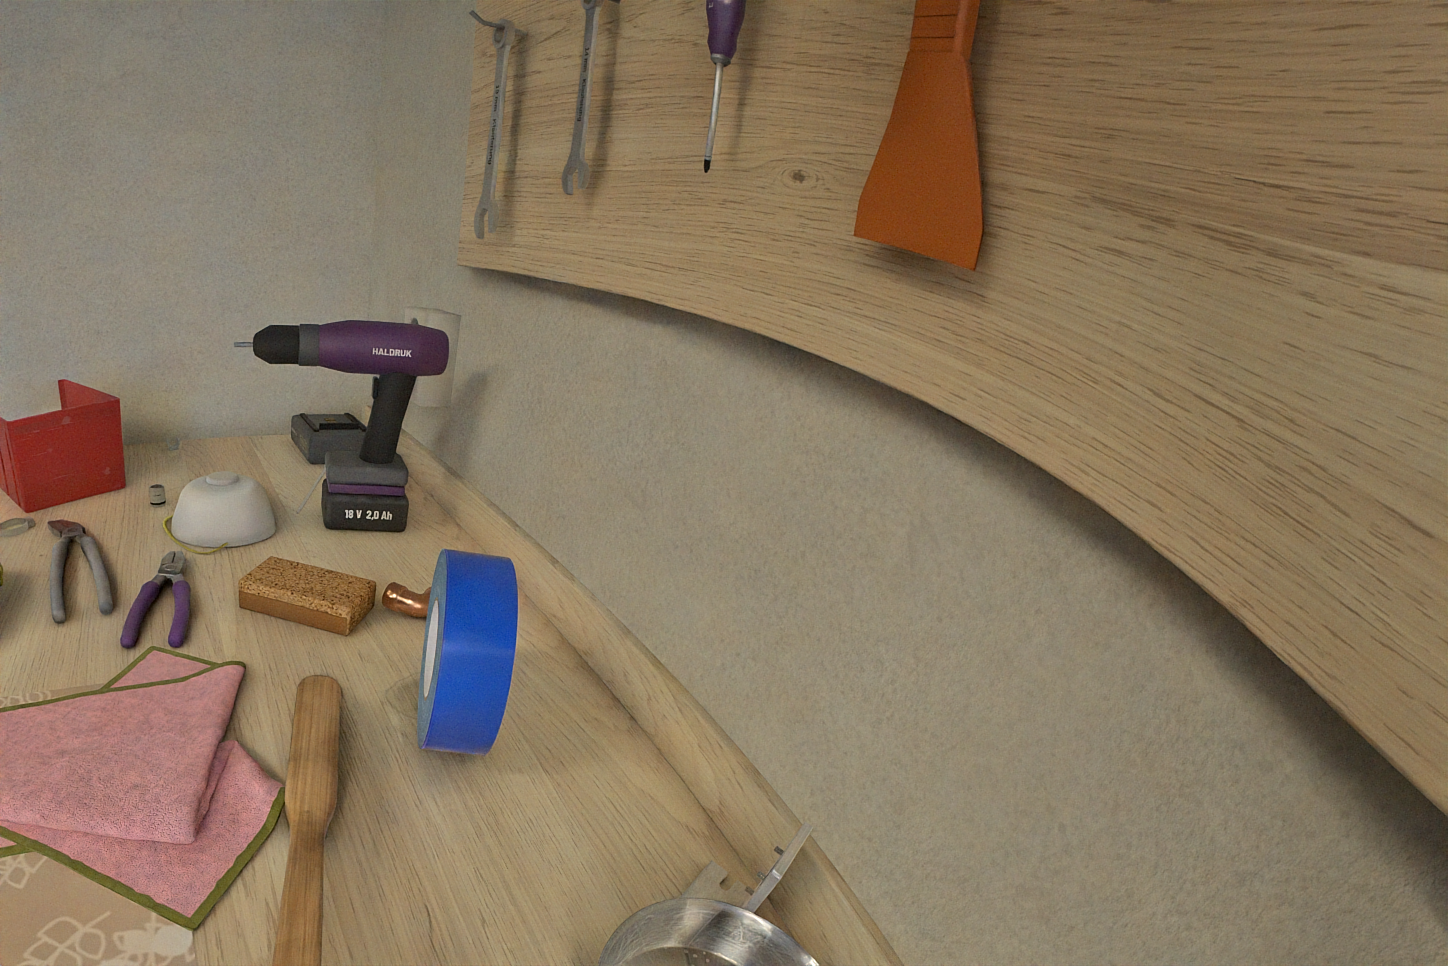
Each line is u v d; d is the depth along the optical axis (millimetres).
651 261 331
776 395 303
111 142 683
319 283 905
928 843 263
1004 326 135
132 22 539
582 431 507
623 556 494
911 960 276
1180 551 93
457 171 567
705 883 377
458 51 462
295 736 418
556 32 295
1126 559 129
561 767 457
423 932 360
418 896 377
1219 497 71
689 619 433
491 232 465
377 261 863
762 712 378
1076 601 160
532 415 577
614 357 438
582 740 479
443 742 414
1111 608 142
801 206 206
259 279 887
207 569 656
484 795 435
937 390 182
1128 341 83
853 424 257
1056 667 177
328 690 451
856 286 200
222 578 641
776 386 300
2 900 366
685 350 364
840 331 221
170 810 389
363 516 716
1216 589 82
